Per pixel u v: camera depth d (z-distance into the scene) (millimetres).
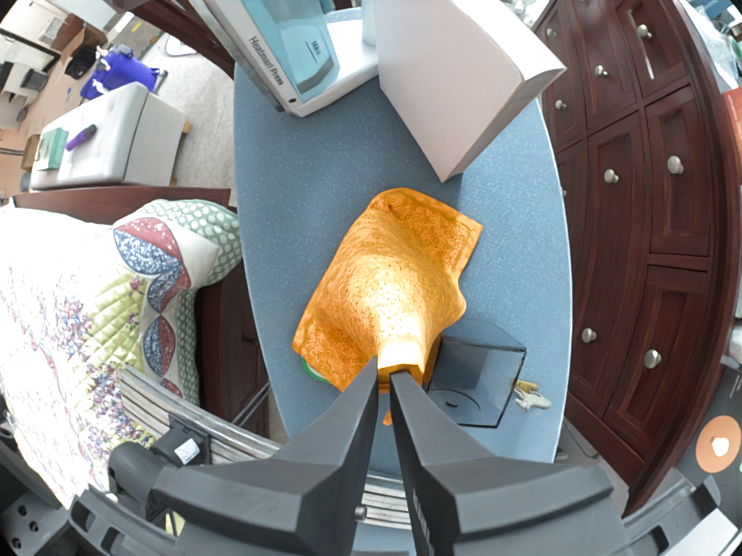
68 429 341
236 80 262
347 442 57
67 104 1054
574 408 508
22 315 317
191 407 303
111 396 348
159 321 481
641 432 284
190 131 1032
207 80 998
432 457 50
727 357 146
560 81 688
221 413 683
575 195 657
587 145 580
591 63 486
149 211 443
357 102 259
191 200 486
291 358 293
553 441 287
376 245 155
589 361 518
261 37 135
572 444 887
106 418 338
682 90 198
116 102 584
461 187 263
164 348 497
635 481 237
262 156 271
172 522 197
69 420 329
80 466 359
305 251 279
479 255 269
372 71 237
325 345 274
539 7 830
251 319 865
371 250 146
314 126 264
